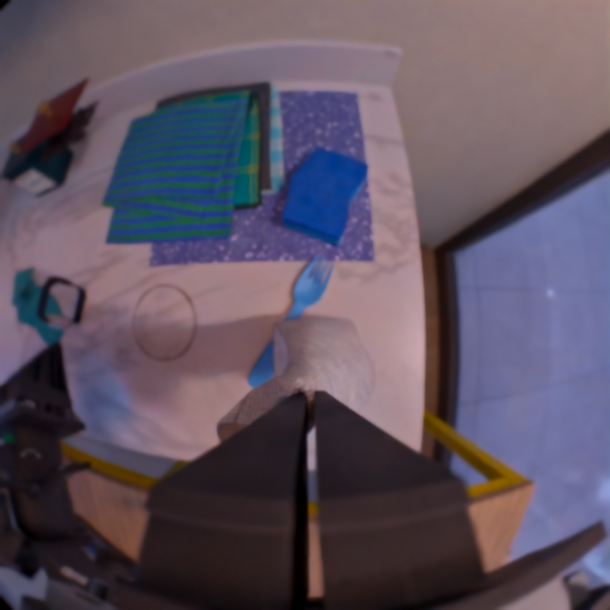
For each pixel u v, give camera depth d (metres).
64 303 0.272
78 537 0.100
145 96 0.286
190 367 0.268
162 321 0.273
